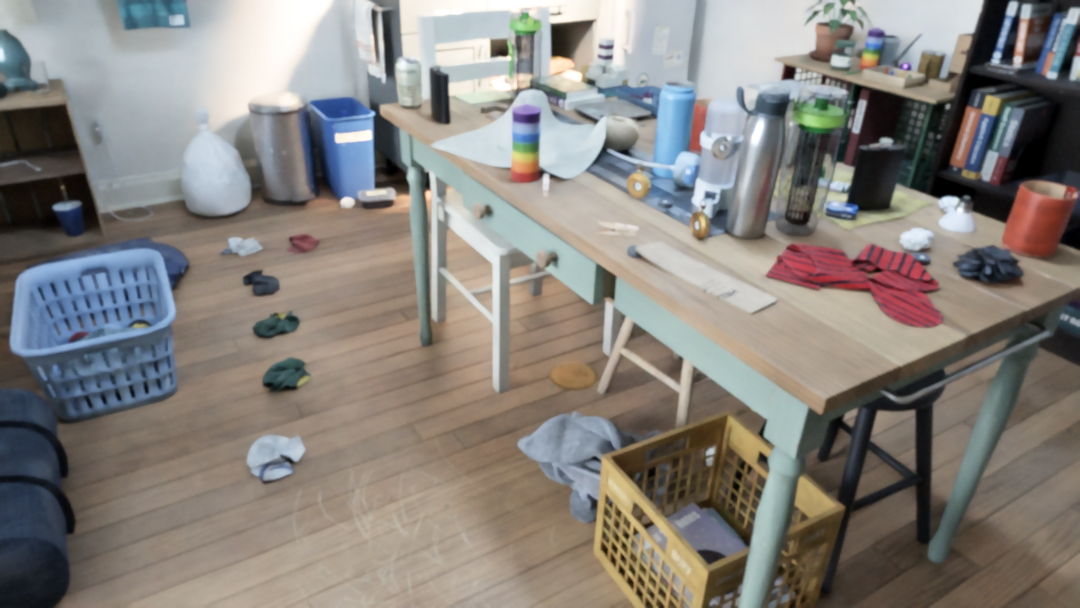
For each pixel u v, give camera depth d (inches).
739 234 52.76
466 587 62.00
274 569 63.08
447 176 73.76
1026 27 91.92
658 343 95.02
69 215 113.09
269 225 122.74
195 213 123.86
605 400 84.46
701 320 43.49
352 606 60.14
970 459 59.96
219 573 62.57
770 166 49.96
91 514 67.81
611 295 54.30
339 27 133.62
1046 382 89.83
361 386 85.52
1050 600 62.44
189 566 63.09
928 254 51.50
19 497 58.78
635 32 139.70
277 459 72.75
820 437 42.15
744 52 142.43
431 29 80.44
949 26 108.89
